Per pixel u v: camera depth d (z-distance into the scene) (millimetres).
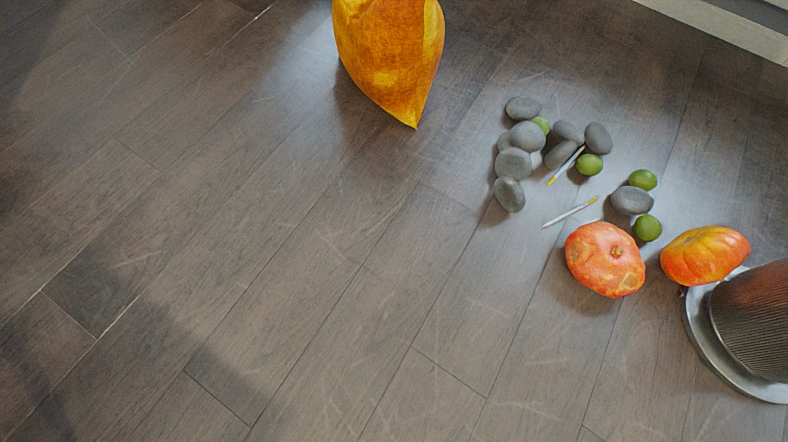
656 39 1589
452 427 927
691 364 1026
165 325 988
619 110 1405
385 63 1121
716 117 1419
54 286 1014
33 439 866
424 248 1123
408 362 985
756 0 1483
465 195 1210
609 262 1033
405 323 1027
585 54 1524
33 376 920
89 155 1191
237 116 1290
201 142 1236
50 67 1333
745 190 1284
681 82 1488
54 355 943
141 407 906
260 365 961
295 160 1228
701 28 1626
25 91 1282
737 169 1320
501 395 964
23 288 1007
